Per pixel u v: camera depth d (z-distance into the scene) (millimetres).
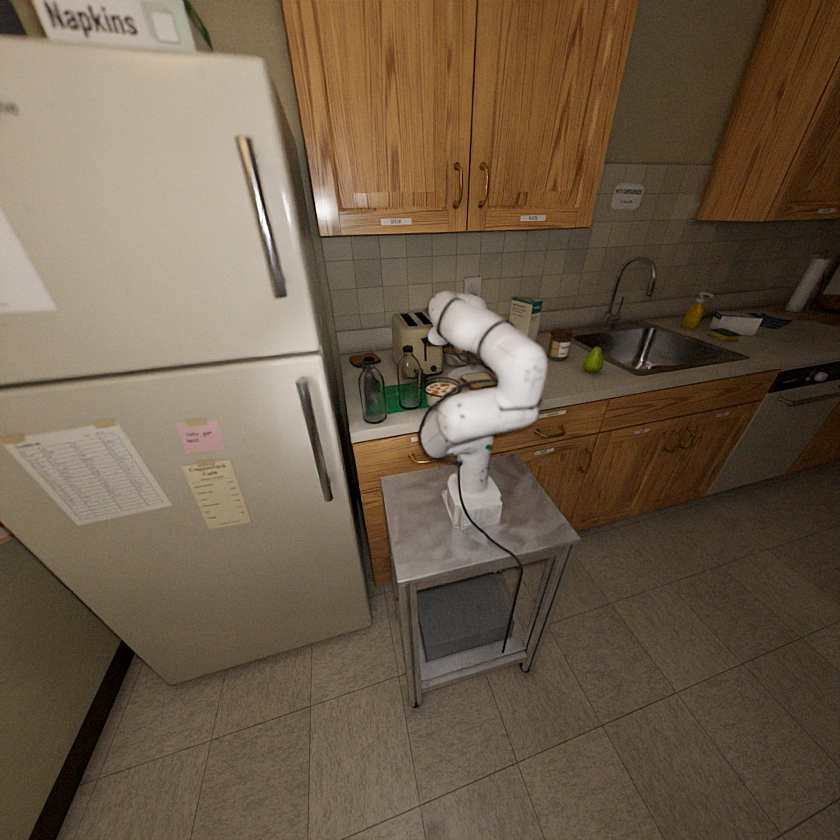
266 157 508
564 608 1353
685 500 1691
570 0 817
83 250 505
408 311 1317
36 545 727
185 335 600
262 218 496
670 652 1214
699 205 1549
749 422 1481
